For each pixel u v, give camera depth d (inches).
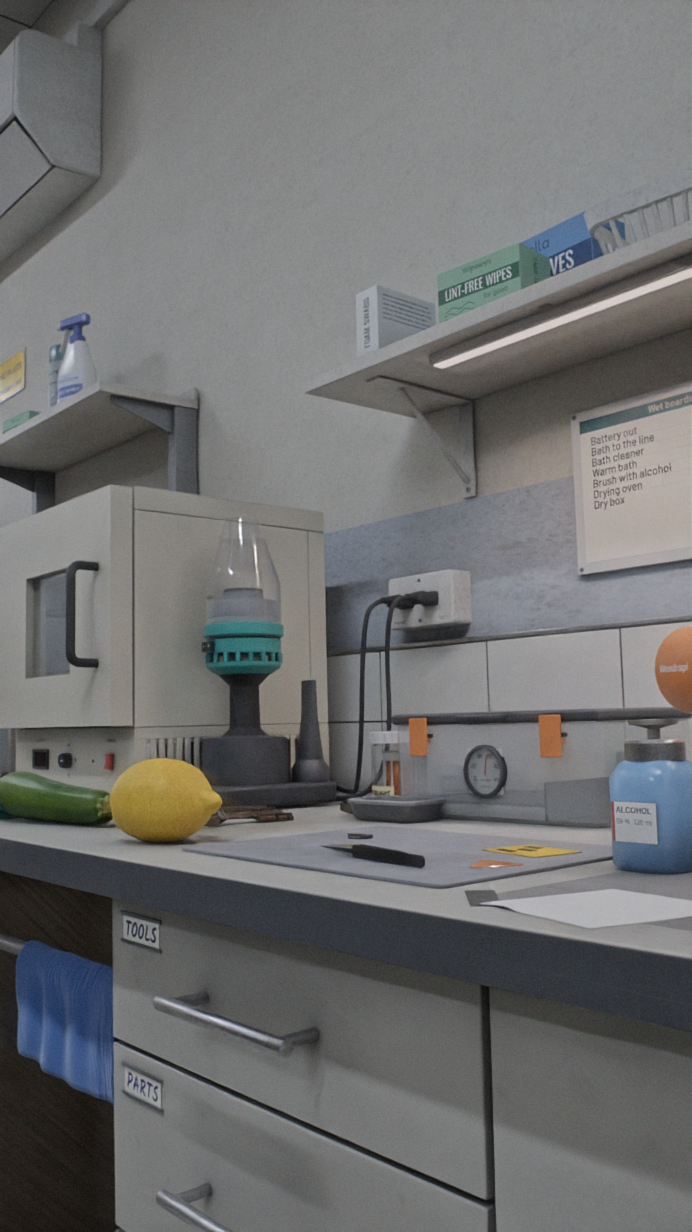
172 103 81.75
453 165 57.39
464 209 56.58
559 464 50.78
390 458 60.11
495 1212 21.93
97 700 50.94
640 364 47.51
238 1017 28.88
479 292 45.92
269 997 27.85
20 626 58.40
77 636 52.93
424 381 52.09
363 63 63.85
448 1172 22.64
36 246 100.50
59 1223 63.64
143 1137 32.43
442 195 57.94
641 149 47.99
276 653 50.82
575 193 50.82
